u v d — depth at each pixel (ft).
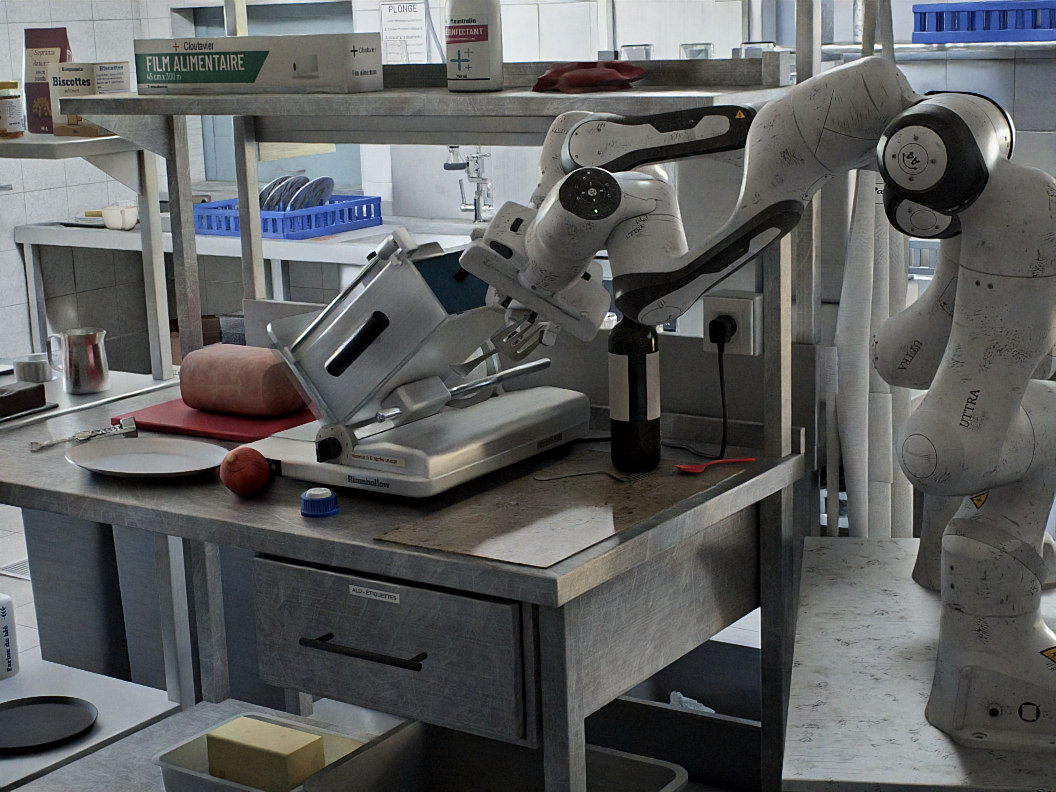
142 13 22.389
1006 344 6.227
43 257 21.497
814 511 9.323
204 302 22.782
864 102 6.315
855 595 8.171
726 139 7.292
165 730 11.167
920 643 7.536
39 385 10.603
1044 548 8.204
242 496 8.552
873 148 6.435
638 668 8.146
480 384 8.849
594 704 7.847
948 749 6.468
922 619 7.825
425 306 7.972
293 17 21.600
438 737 9.967
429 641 7.608
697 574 8.540
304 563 7.996
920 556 8.313
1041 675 6.442
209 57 9.879
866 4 8.907
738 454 9.010
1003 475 6.334
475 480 8.691
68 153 10.460
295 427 9.180
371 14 20.369
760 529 9.014
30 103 11.286
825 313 9.766
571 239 6.827
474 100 8.600
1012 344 6.225
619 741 10.765
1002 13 14.829
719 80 8.783
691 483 8.461
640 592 8.096
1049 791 6.117
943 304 7.789
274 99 9.314
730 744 10.328
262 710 11.433
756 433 9.086
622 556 7.579
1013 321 6.205
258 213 11.063
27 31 11.285
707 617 8.667
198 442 9.355
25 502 8.948
